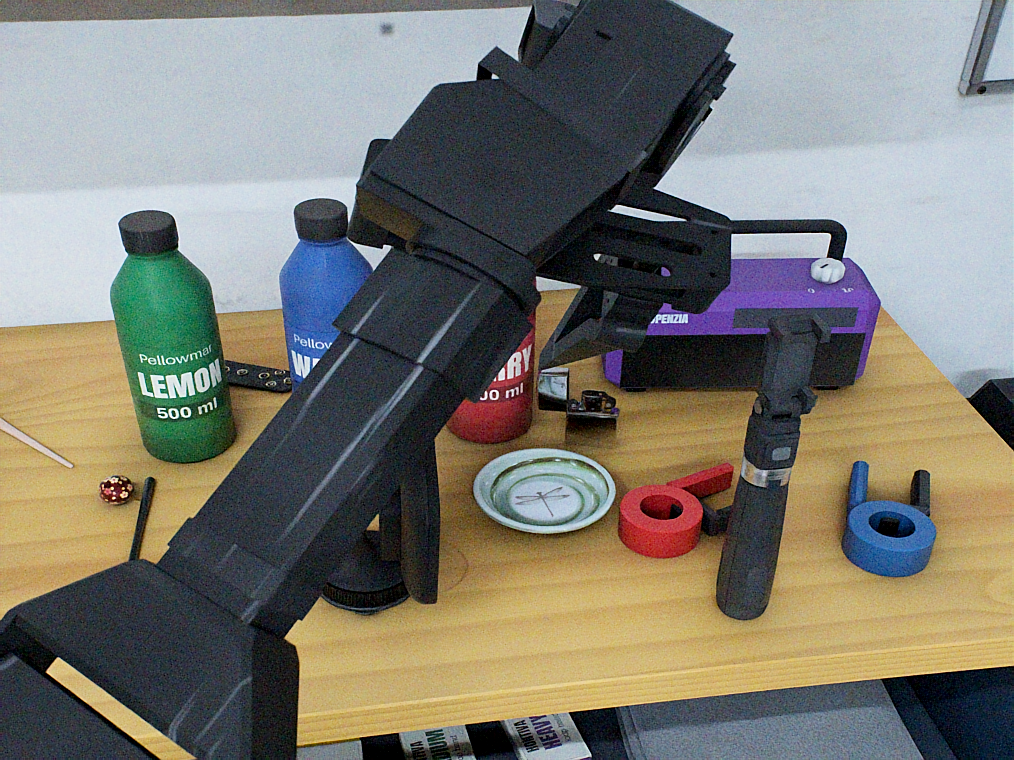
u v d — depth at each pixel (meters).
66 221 1.047
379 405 0.375
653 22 0.402
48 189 1.027
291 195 1.063
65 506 0.888
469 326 0.374
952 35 1.069
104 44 0.961
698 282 0.504
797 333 0.667
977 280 1.240
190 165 1.032
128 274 0.842
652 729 0.998
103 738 0.354
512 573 0.831
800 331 0.665
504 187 0.385
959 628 0.793
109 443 0.952
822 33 1.048
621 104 0.392
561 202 0.385
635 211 1.127
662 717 1.008
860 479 0.881
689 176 1.113
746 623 0.794
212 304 0.874
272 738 0.346
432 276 0.385
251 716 0.339
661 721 1.004
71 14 0.944
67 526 0.870
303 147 1.037
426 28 0.991
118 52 0.966
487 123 0.389
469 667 0.760
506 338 0.388
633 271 0.499
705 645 0.777
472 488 0.907
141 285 0.838
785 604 0.809
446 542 0.857
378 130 1.038
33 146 1.002
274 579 0.359
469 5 0.985
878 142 1.122
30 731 0.357
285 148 1.035
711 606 0.806
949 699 1.038
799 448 0.952
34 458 0.935
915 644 0.781
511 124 0.389
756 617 0.794
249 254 1.092
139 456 0.938
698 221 0.522
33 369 1.038
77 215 1.045
